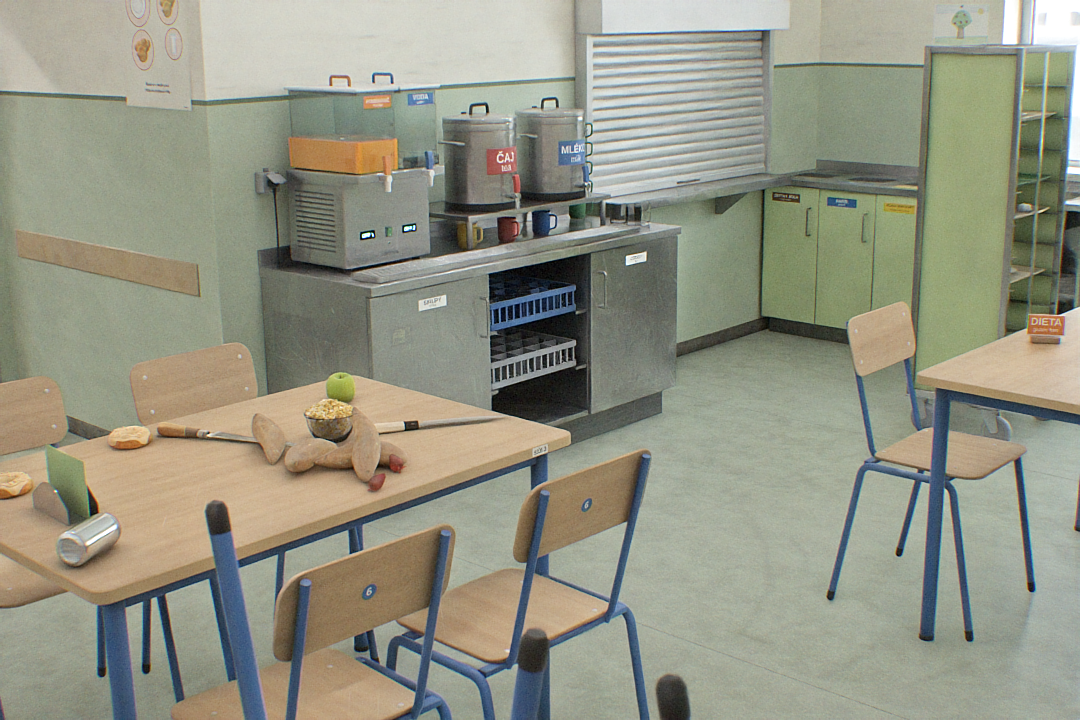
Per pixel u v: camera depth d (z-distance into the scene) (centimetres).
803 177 713.0
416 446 300.6
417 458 292.4
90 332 544.9
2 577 307.0
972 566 422.4
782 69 716.4
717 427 568.5
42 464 291.1
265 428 297.5
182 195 480.9
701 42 657.5
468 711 338.5
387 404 333.4
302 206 479.0
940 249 537.5
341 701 250.0
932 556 366.5
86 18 502.6
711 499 484.5
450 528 234.0
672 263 569.3
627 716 335.1
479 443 302.2
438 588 235.4
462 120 502.7
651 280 560.4
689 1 622.4
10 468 288.6
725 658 364.7
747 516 467.6
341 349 463.9
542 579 303.4
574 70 595.6
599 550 439.7
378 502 267.9
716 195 650.2
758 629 381.6
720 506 477.5
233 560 134.9
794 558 431.0
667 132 644.4
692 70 654.2
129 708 237.5
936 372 356.5
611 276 540.6
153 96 481.4
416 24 524.3
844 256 691.7
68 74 518.9
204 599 405.6
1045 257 558.0
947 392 355.1
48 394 333.1
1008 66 504.4
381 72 515.2
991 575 415.4
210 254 476.0
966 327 536.3
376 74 483.2
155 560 238.6
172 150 479.9
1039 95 546.6
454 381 484.3
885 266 677.0
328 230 471.6
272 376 494.6
